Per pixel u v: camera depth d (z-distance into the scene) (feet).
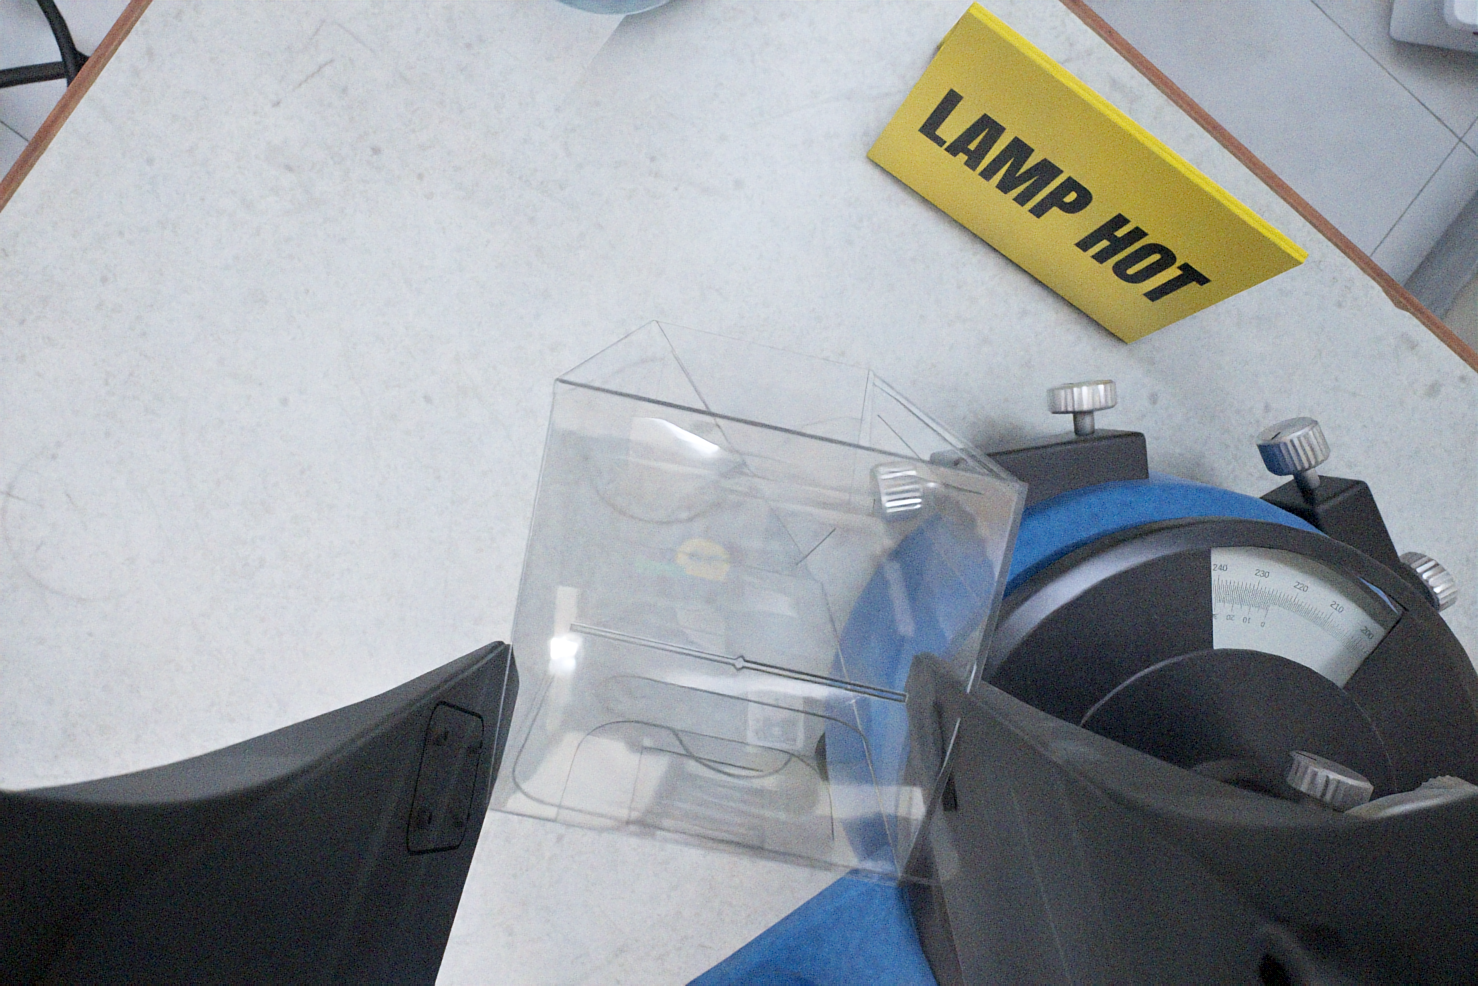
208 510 0.895
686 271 0.910
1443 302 3.684
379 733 0.290
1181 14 3.801
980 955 0.354
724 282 0.914
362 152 0.874
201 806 0.201
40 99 3.479
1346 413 0.982
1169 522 0.679
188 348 0.879
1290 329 0.967
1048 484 0.776
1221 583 0.702
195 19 0.851
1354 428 0.984
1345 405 0.981
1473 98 3.939
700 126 0.897
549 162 0.889
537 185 0.890
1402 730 0.688
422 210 0.884
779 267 0.917
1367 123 3.912
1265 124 3.876
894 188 0.919
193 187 0.865
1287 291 0.963
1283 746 0.679
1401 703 0.686
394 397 0.899
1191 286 0.825
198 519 0.895
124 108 0.853
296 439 0.895
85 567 0.891
